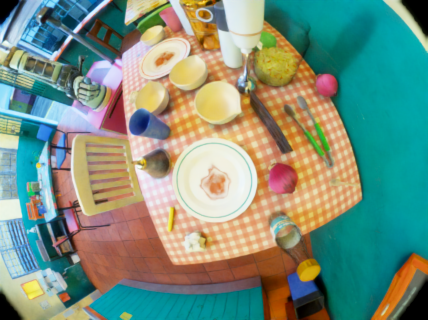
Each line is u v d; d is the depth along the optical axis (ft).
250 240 1.129
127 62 1.639
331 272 1.642
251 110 1.196
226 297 2.684
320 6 0.410
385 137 0.507
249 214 1.150
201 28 0.975
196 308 2.423
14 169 3.978
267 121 1.022
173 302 2.779
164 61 1.440
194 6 0.690
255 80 1.112
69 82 0.806
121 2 2.405
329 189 0.989
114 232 4.515
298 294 2.006
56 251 4.326
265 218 1.116
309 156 1.058
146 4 1.870
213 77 1.294
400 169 0.377
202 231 1.233
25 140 4.220
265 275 3.183
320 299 1.622
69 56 3.269
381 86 0.382
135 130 1.084
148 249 4.099
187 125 1.322
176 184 1.249
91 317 1.336
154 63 1.475
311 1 0.436
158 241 4.016
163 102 1.207
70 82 0.803
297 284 2.396
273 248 3.230
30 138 4.745
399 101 0.264
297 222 1.044
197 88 1.324
